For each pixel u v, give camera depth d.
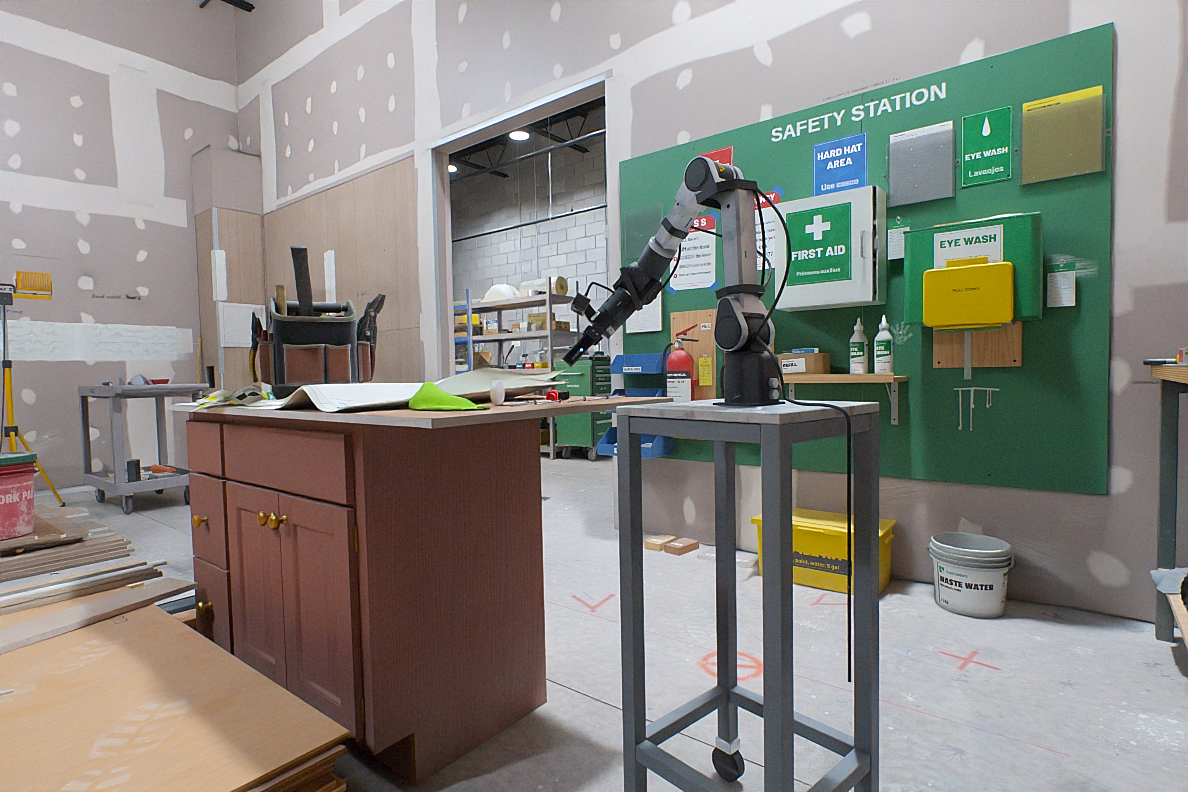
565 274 10.090
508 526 1.491
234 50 6.019
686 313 2.983
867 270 2.326
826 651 1.860
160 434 4.694
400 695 1.256
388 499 1.229
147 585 1.651
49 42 4.930
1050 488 2.134
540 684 1.586
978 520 2.285
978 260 2.007
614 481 3.342
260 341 1.533
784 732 0.852
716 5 2.840
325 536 1.265
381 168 4.571
